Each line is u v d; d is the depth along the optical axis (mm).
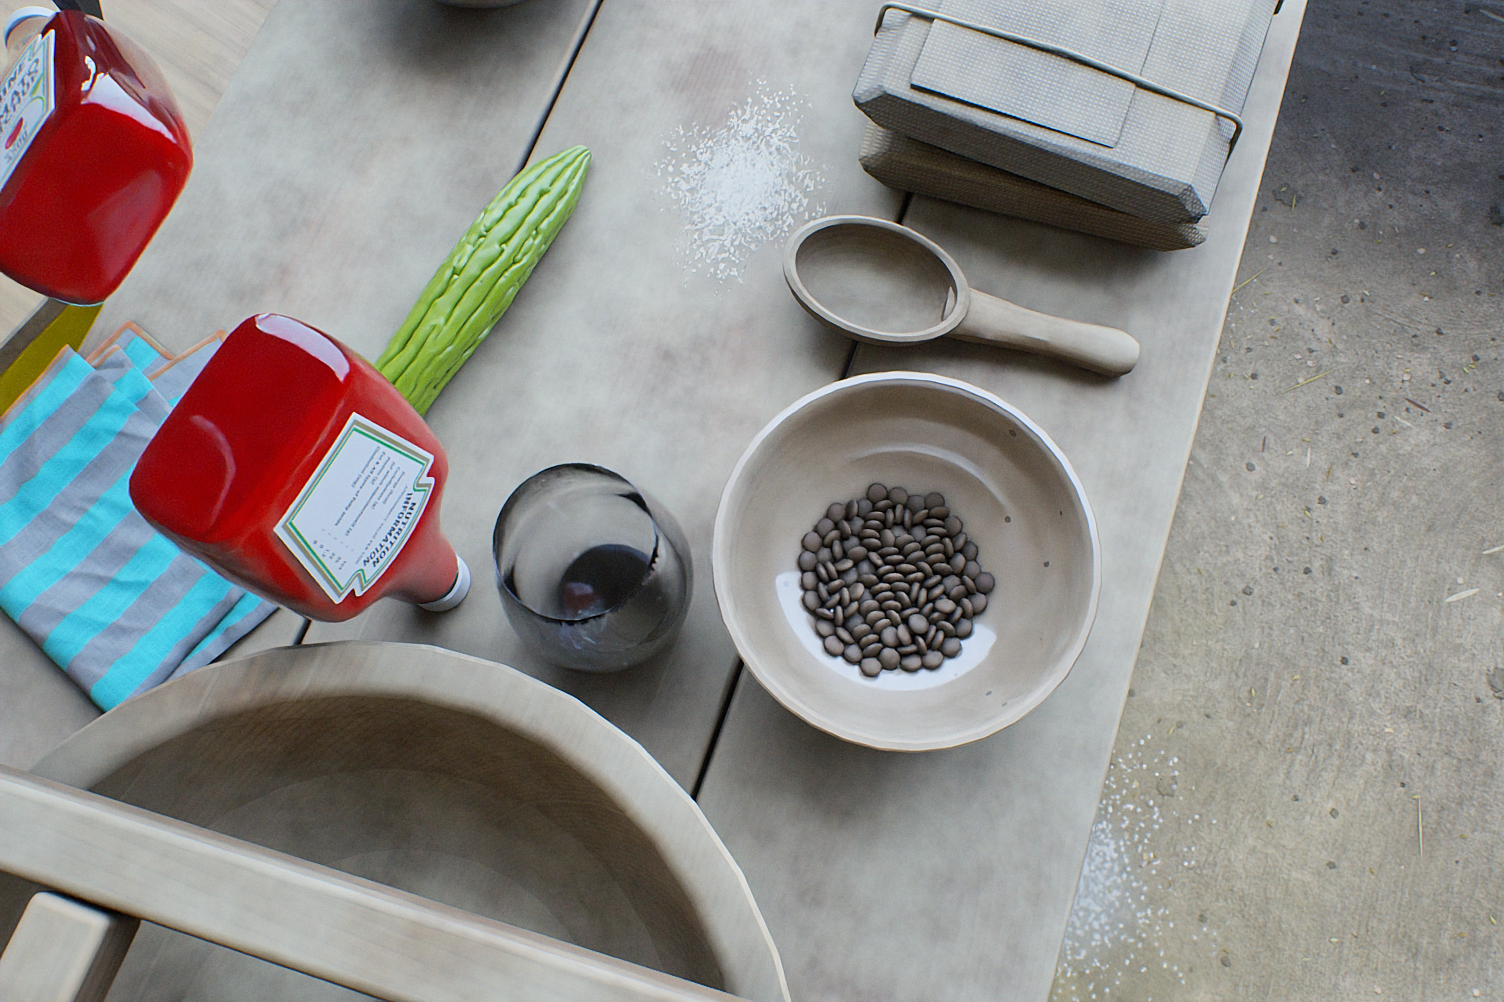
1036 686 446
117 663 502
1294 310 1214
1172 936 1036
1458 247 1233
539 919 464
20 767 503
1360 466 1163
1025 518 495
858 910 481
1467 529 1142
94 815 364
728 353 556
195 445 322
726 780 497
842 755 500
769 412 547
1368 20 1320
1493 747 1080
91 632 508
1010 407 473
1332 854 1054
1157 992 1023
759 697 508
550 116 597
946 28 524
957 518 510
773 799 495
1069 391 548
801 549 509
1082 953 1032
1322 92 1291
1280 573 1132
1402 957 1028
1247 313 1214
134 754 408
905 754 499
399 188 585
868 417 498
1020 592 494
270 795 449
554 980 347
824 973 474
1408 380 1189
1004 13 526
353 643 416
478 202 582
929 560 503
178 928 354
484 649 516
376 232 578
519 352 558
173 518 317
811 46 607
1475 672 1101
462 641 517
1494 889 1044
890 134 554
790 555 506
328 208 582
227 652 517
